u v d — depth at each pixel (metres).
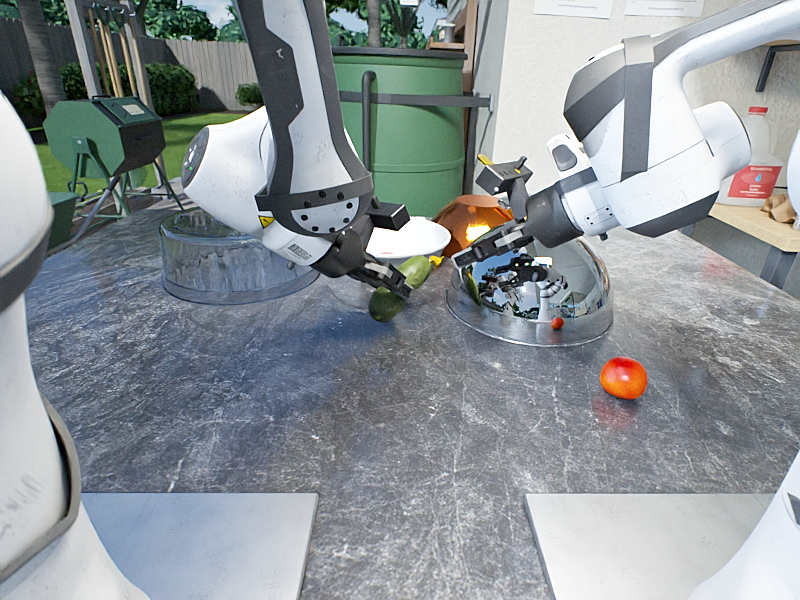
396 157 1.537
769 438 0.543
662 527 0.418
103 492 0.440
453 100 1.477
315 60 0.359
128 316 0.745
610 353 0.699
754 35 0.378
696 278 0.984
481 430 0.537
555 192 0.564
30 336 0.681
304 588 0.366
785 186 1.420
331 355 0.666
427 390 0.601
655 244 1.180
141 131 3.173
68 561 0.242
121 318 0.738
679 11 1.289
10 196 0.124
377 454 0.497
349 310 0.792
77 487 0.235
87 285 0.841
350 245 0.606
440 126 1.560
